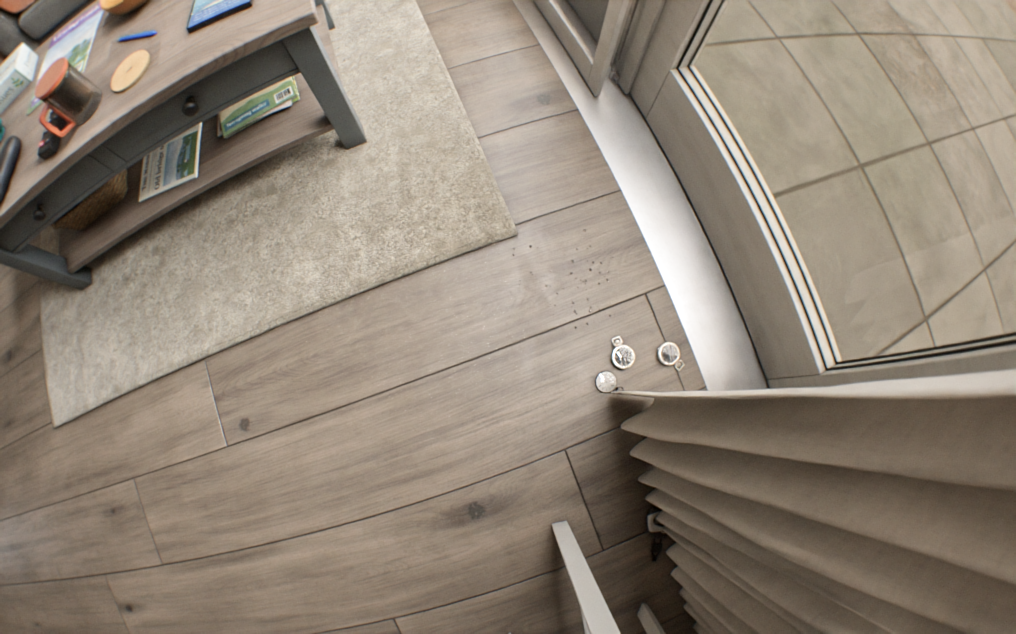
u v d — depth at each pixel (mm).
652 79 897
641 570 836
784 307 760
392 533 853
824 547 306
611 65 1053
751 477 435
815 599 346
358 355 921
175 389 903
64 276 835
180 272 942
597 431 893
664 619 812
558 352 922
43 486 838
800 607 351
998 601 121
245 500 859
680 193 985
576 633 810
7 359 908
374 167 987
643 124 1018
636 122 1019
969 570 159
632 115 1023
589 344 925
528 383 911
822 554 301
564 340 927
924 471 182
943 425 193
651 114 973
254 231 959
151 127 632
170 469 867
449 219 960
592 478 875
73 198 652
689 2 646
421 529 855
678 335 928
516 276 951
